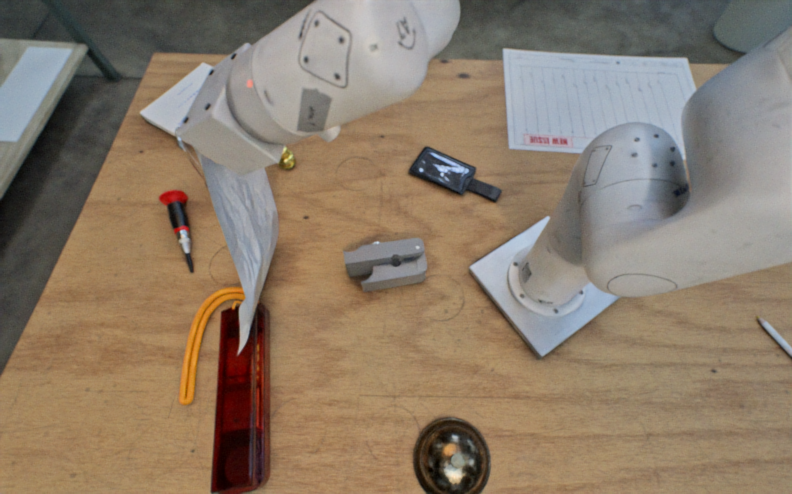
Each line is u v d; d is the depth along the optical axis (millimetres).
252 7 2256
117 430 546
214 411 558
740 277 663
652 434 553
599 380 585
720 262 290
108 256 664
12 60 1730
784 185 239
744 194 252
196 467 527
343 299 636
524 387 579
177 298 632
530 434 550
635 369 592
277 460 532
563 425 556
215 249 672
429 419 557
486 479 519
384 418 557
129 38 2116
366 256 612
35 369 581
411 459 535
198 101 329
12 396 565
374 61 222
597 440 548
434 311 629
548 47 2138
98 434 544
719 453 544
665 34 2199
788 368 597
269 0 2288
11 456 532
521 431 552
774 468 538
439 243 684
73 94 1925
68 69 1716
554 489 521
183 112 786
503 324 621
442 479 485
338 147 776
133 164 751
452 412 562
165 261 661
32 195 1661
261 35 2147
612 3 2321
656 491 522
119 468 526
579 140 792
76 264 656
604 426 556
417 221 703
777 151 246
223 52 2081
